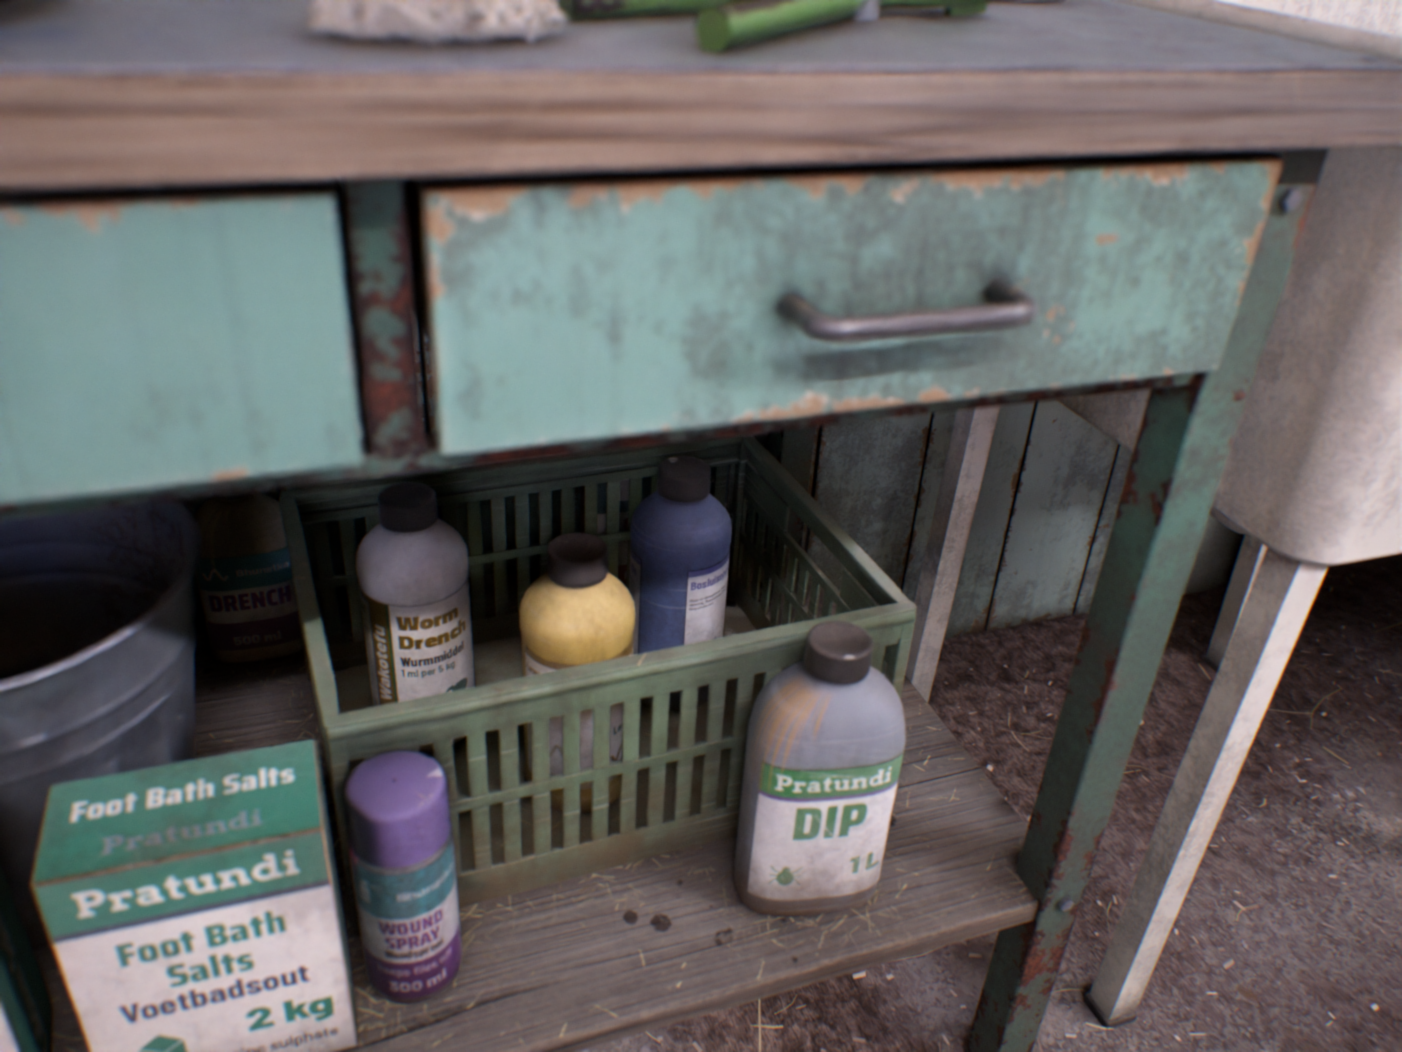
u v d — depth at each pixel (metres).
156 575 0.881
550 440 0.514
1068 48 0.546
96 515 0.882
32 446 0.437
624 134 0.444
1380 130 0.576
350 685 1.064
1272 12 0.731
